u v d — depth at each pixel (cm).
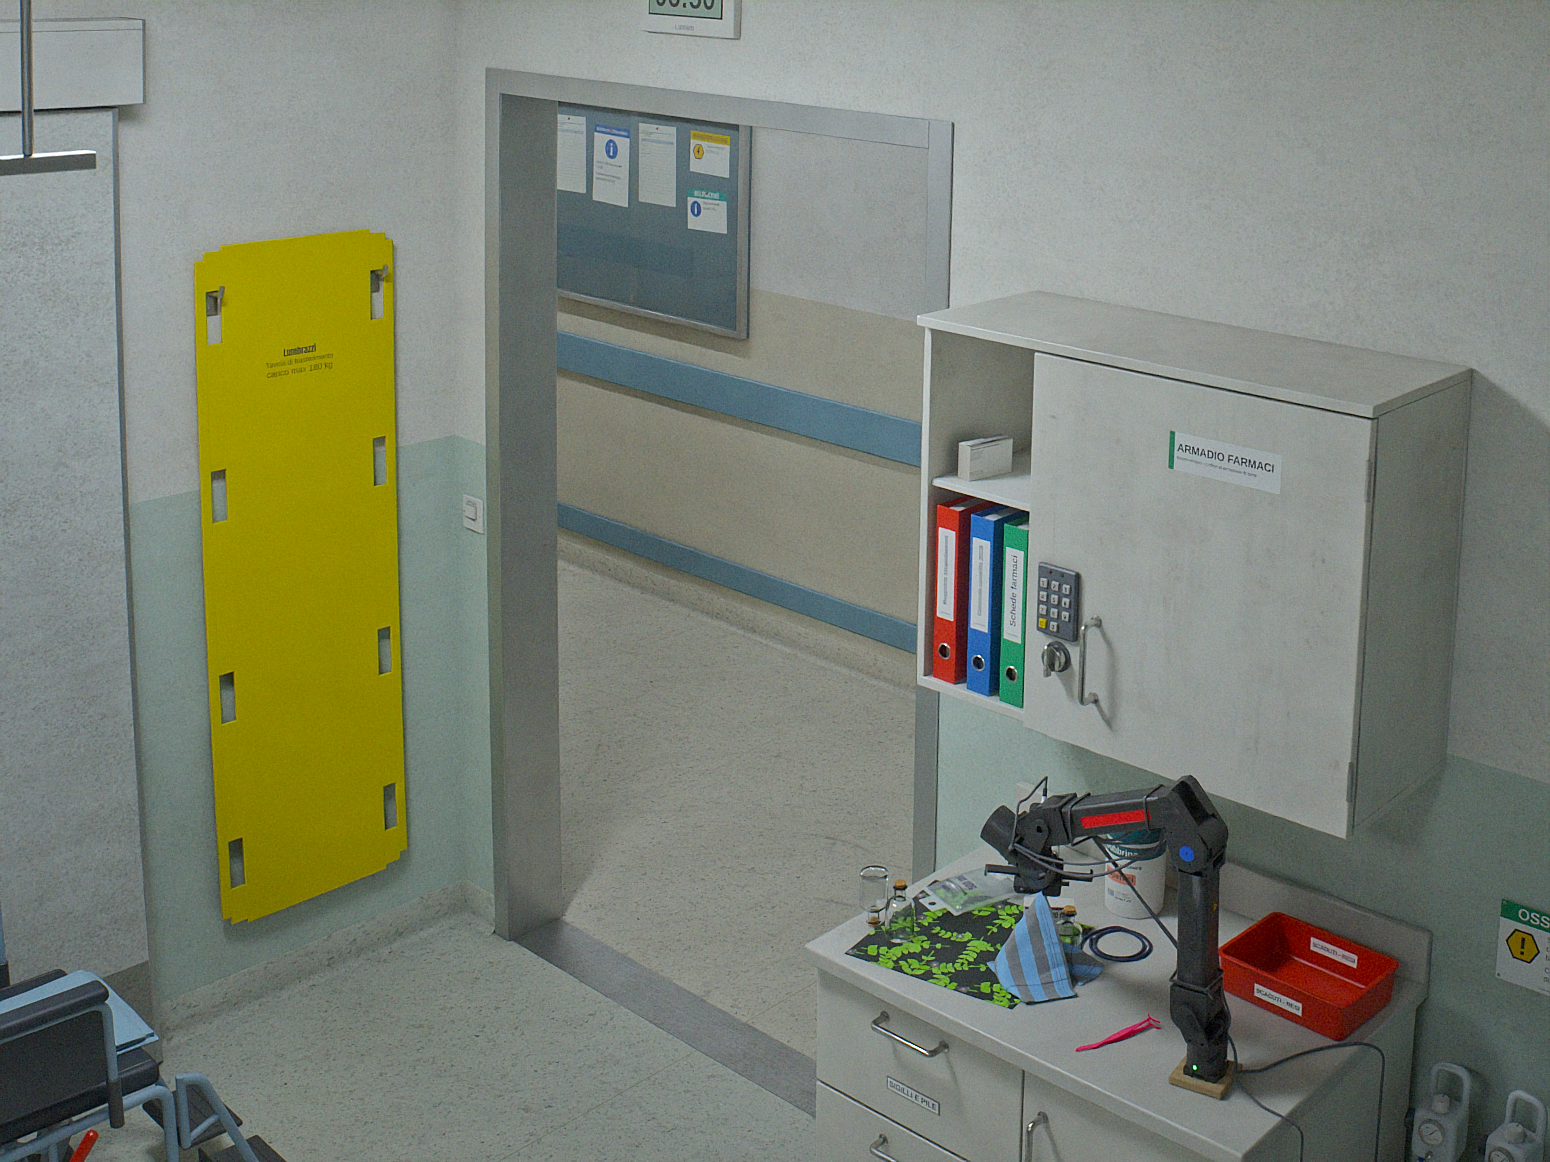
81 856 370.6
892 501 617.9
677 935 458.4
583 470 718.4
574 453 721.3
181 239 389.9
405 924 447.0
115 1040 312.8
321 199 416.9
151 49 381.3
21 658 358.7
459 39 441.5
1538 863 282.1
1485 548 285.6
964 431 320.8
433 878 453.5
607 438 708.2
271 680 410.1
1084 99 328.6
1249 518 272.3
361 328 424.3
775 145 643.3
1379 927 297.3
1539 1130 272.9
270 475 407.4
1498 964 286.4
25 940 361.0
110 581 373.5
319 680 420.3
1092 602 290.8
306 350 413.0
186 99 388.6
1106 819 268.8
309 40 411.5
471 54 438.8
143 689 388.4
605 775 546.4
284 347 408.4
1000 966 290.0
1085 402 289.8
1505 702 284.6
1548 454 278.6
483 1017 416.4
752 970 444.1
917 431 606.4
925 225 602.7
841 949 298.1
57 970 336.4
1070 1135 269.5
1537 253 278.3
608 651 642.7
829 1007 299.8
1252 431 271.3
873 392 620.6
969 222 346.1
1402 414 266.7
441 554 450.2
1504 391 282.6
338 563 422.9
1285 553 268.8
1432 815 293.1
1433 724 285.6
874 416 617.9
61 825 366.8
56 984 328.8
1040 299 327.9
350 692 427.2
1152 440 282.3
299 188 412.2
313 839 420.7
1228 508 274.5
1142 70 320.7
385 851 437.2
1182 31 315.3
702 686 616.6
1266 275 307.5
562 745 565.3
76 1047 295.1
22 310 355.4
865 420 620.5
